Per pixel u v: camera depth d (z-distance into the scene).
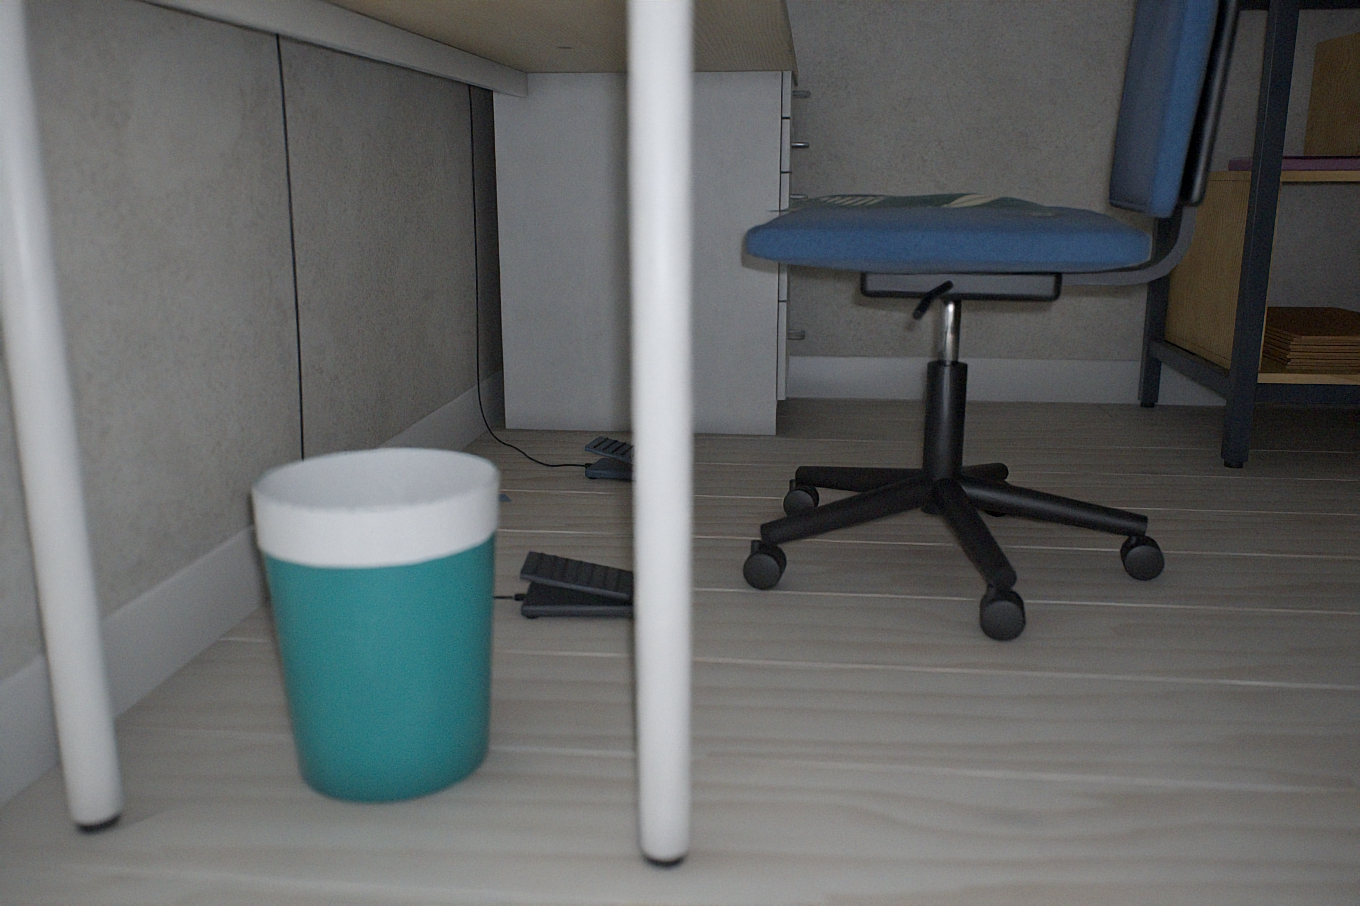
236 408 1.332
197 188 1.236
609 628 1.320
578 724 1.089
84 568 0.865
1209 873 0.858
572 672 1.203
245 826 0.919
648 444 0.784
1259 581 1.476
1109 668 1.214
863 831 0.913
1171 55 1.175
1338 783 0.984
